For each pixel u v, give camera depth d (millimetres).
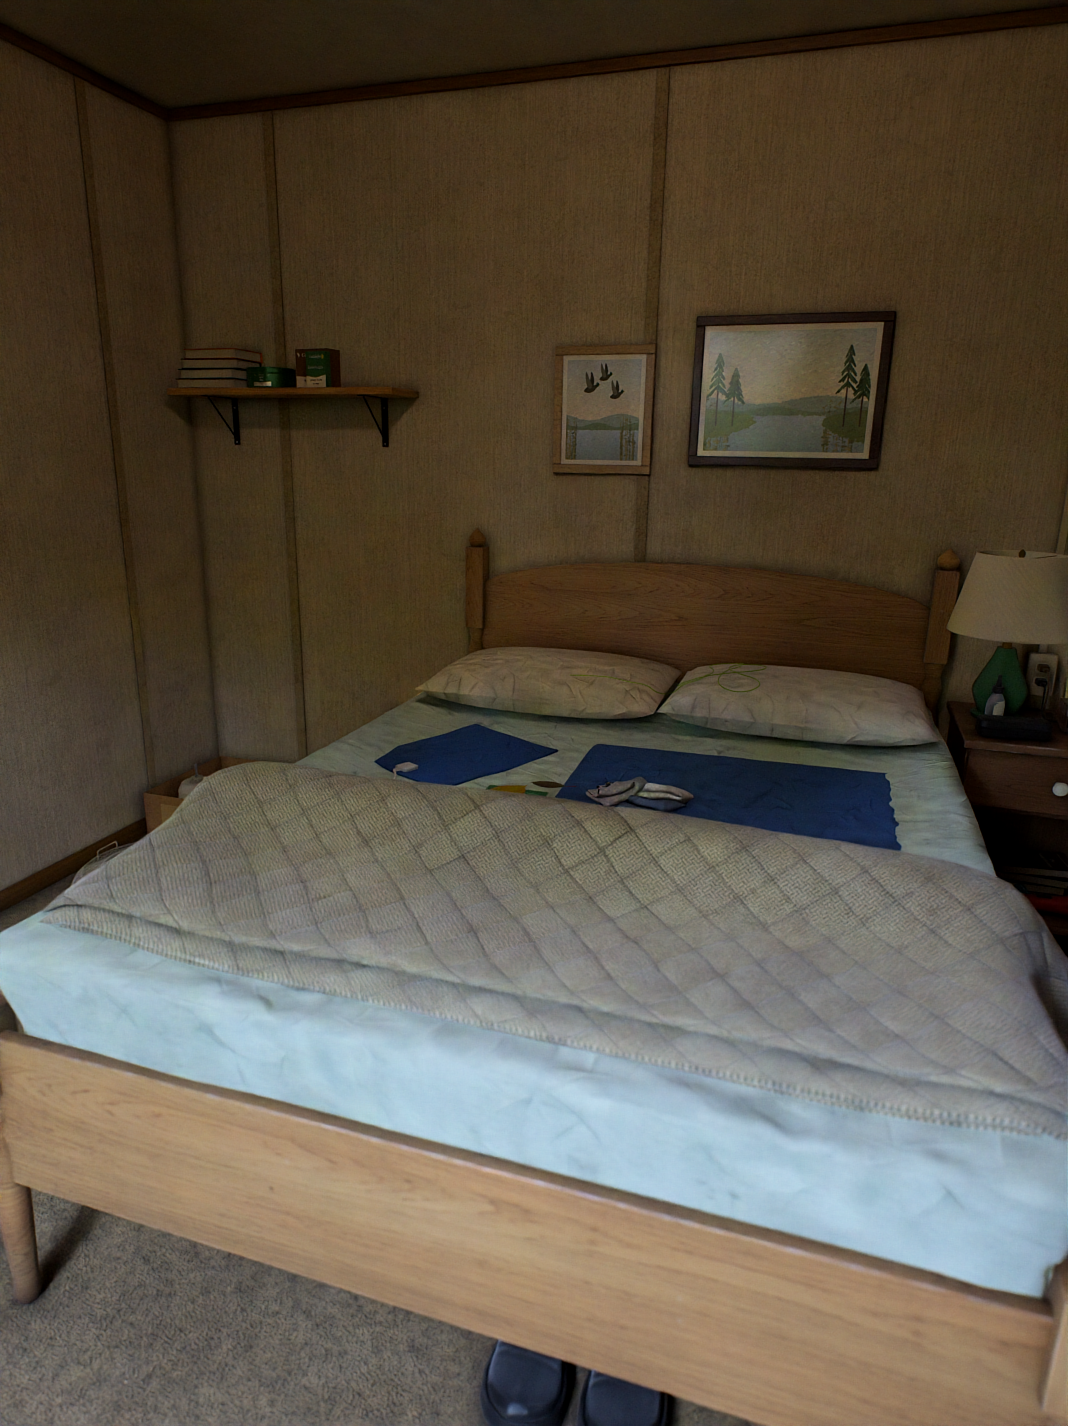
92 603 2791
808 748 2263
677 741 2301
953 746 2486
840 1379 970
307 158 2774
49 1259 1479
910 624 2540
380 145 2697
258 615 3252
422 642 3075
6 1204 1339
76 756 2792
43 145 2463
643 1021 1121
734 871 1371
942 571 2462
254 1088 1162
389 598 3072
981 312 2334
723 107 2396
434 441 2880
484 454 2840
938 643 2512
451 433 2856
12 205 2392
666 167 2474
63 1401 1259
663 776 2041
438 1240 1100
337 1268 1168
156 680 3097
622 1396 1217
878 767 2131
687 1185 992
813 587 2596
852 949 1252
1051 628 2221
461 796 1550
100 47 2422
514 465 2819
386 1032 1089
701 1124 945
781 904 1327
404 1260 1127
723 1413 1259
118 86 2663
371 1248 1139
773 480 2595
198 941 1278
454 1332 1368
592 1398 1228
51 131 2482
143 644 3020
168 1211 1243
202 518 3220
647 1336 1037
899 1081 1017
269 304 2935
